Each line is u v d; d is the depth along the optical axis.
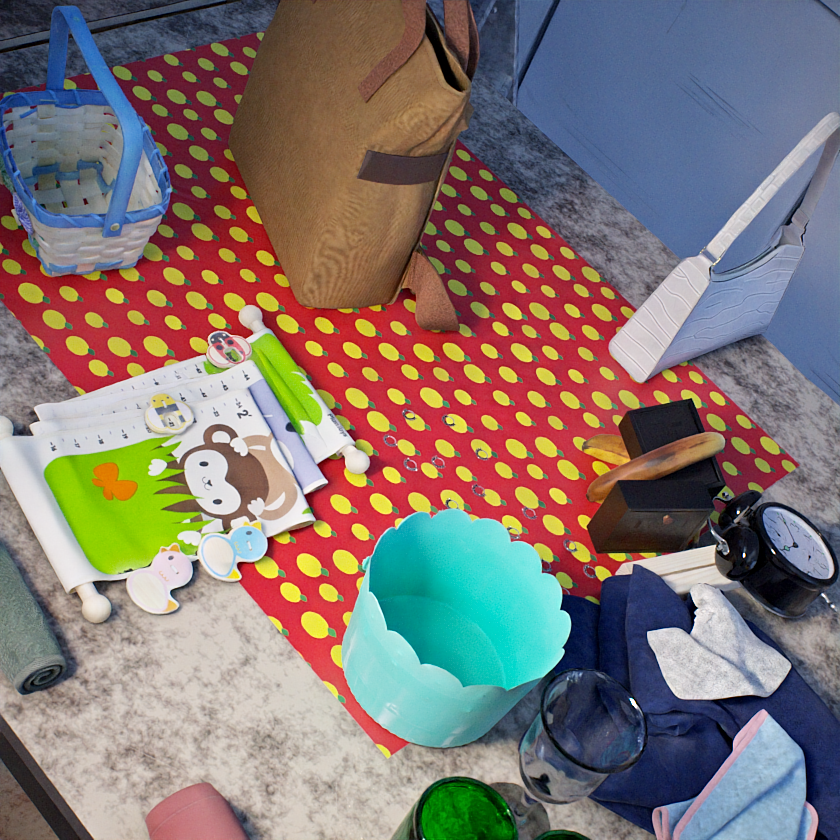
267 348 1.552
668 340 1.720
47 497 1.341
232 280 1.639
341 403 1.573
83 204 1.627
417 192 1.552
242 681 1.311
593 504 1.602
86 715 1.239
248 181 1.731
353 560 1.440
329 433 1.505
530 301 1.792
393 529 1.324
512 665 1.397
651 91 3.033
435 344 1.684
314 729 1.304
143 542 1.361
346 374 1.604
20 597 1.239
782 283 1.825
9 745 1.212
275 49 1.649
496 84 2.783
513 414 1.652
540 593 1.361
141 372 1.506
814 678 1.547
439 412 1.614
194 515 1.398
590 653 1.450
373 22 1.520
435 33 1.504
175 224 1.667
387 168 1.514
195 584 1.362
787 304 2.987
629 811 1.355
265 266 1.672
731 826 1.374
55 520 1.326
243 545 1.389
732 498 1.618
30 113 1.553
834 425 1.837
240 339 1.549
